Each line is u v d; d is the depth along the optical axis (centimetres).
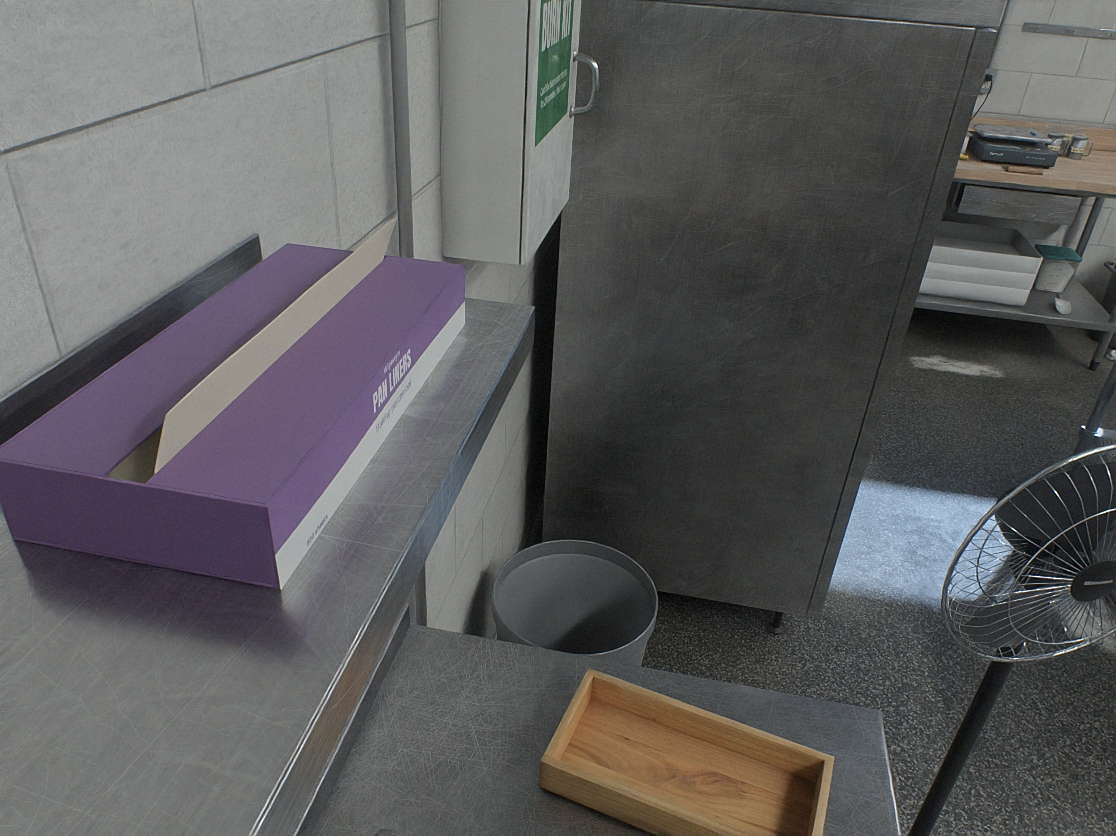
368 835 90.1
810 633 242.9
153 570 40.6
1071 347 426.4
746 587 230.4
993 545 282.9
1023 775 205.1
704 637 239.3
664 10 161.4
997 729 216.7
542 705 106.3
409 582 44.8
